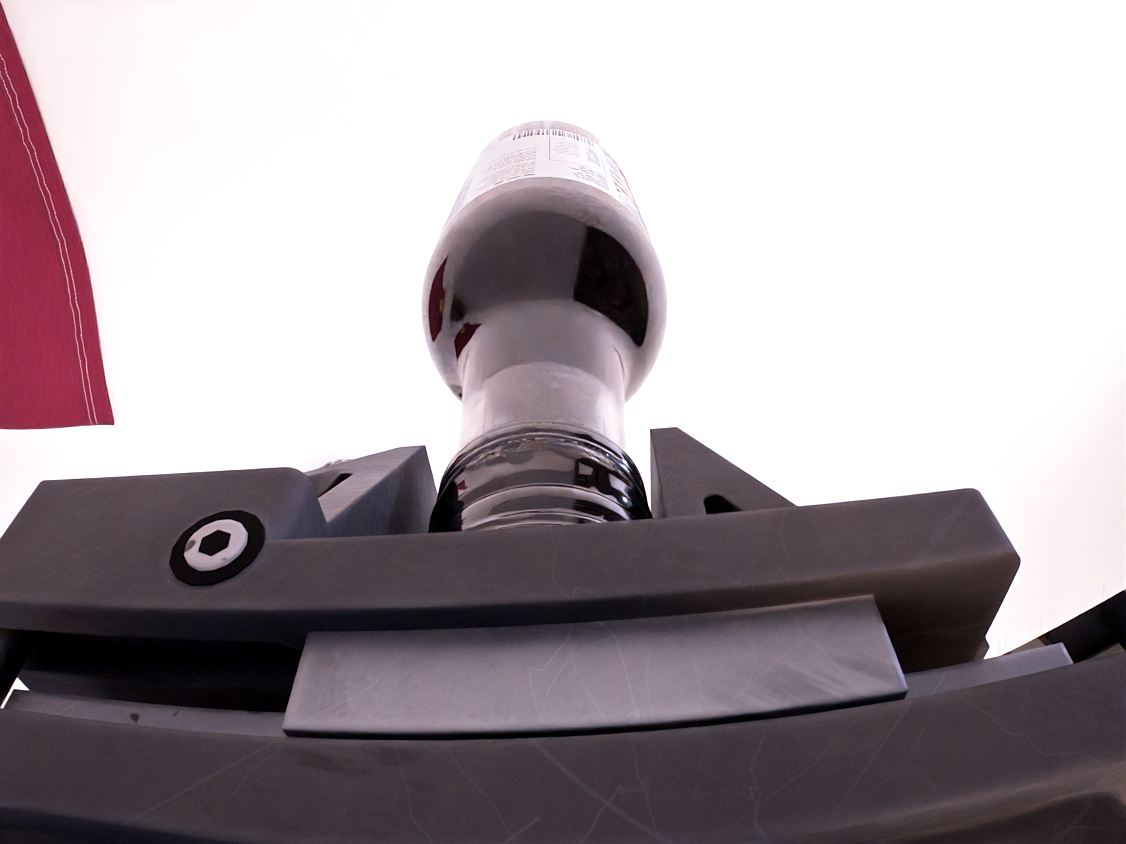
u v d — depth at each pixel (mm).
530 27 434
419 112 447
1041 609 638
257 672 54
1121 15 446
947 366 537
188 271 467
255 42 420
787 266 501
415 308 490
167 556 52
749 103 460
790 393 533
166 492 58
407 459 95
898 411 546
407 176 460
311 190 457
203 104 430
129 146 433
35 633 55
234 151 443
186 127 434
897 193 488
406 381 507
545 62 442
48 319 461
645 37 441
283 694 53
